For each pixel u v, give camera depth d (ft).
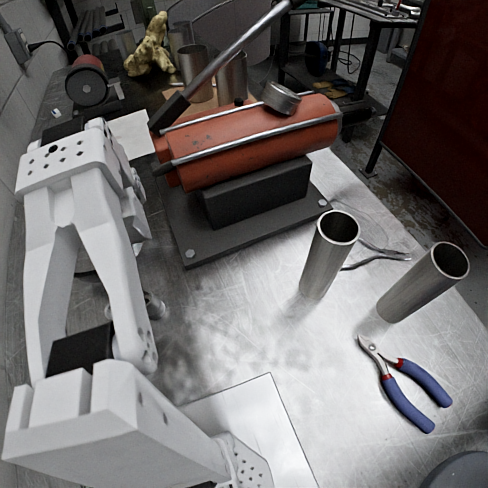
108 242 0.370
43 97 2.712
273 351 1.045
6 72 1.836
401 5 4.560
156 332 1.099
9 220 1.543
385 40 9.731
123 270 0.354
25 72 2.270
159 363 1.028
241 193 1.184
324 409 0.916
